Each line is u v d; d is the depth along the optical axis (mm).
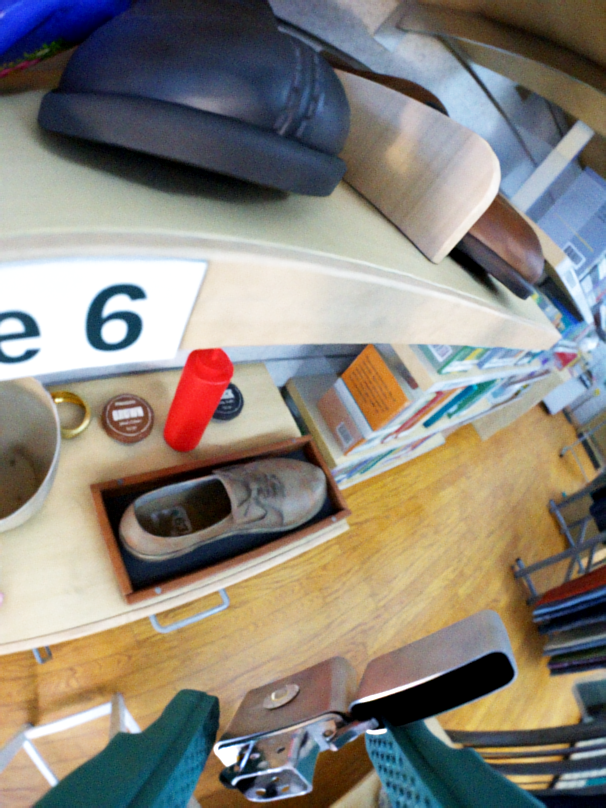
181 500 389
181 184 57
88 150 51
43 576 286
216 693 869
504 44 118
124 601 323
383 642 1251
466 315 110
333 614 1239
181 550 356
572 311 910
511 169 428
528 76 170
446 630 71
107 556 342
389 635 1283
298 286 62
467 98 280
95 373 452
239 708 80
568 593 1297
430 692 63
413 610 1412
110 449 417
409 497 1818
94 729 601
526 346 209
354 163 122
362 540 1514
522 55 114
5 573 260
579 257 428
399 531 1648
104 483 360
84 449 397
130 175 51
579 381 3676
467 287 118
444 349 500
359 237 84
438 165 95
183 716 54
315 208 82
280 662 1032
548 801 201
